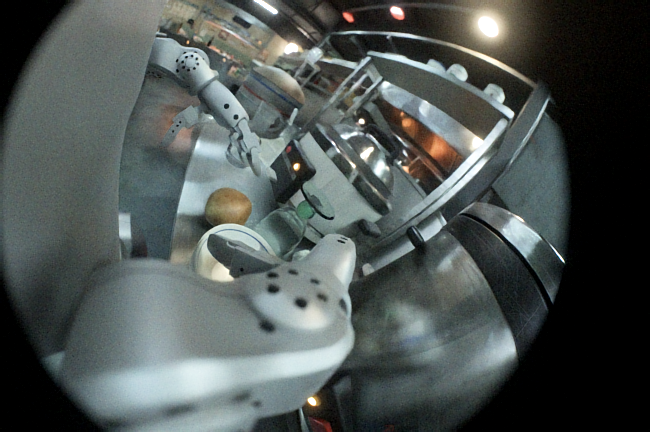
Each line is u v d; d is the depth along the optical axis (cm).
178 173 124.0
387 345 10.1
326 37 237.1
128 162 93.1
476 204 12.4
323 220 35.7
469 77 96.5
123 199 77.8
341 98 107.5
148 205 89.8
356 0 139.5
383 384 7.0
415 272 14.9
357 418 5.5
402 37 103.7
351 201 31.6
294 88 87.6
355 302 19.5
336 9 185.8
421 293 11.7
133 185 88.2
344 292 7.1
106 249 5.5
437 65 32.4
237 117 20.6
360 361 10.8
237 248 12.3
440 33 70.2
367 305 17.0
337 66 123.7
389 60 47.2
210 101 18.7
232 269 12.1
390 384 6.6
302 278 6.2
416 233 20.6
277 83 81.4
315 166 33.7
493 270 5.4
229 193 26.9
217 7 287.6
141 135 115.4
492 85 14.8
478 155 21.6
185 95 219.8
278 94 82.7
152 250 76.1
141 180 95.0
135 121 117.7
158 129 135.5
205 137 44.3
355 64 106.3
